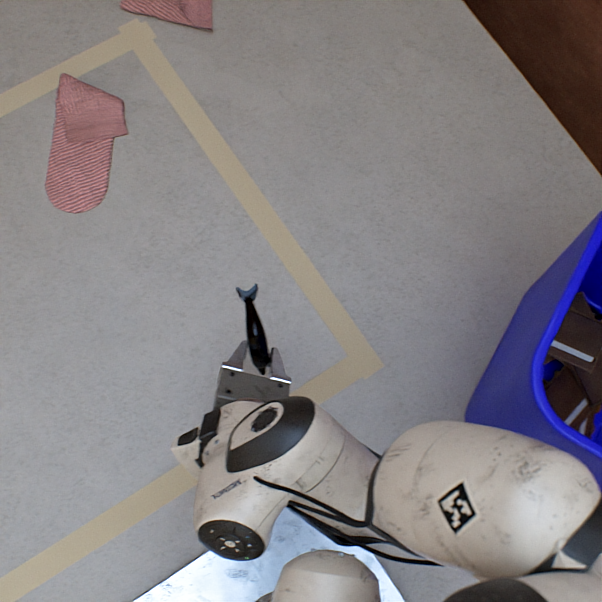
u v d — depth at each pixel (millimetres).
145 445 1135
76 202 1215
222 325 1192
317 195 1263
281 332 1199
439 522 570
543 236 1285
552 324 838
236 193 1250
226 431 899
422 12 1374
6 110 1248
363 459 840
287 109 1298
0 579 1066
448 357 1215
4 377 1139
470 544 550
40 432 1124
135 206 1227
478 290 1249
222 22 1329
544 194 1305
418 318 1226
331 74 1323
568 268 972
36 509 1096
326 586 735
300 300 1215
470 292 1246
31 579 1071
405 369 1203
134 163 1246
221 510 800
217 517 798
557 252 1280
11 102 1252
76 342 1163
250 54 1318
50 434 1125
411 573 1125
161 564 1094
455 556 570
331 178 1273
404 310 1228
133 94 1277
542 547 521
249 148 1272
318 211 1256
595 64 1565
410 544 616
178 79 1292
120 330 1175
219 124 1278
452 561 579
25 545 1082
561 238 1287
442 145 1309
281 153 1276
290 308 1210
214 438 901
